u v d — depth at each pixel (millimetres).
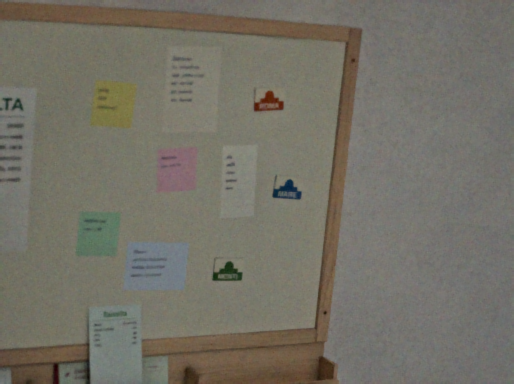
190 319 2165
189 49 2015
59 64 1889
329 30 2153
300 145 2198
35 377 2017
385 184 2349
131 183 2024
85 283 2025
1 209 1897
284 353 2305
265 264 2226
